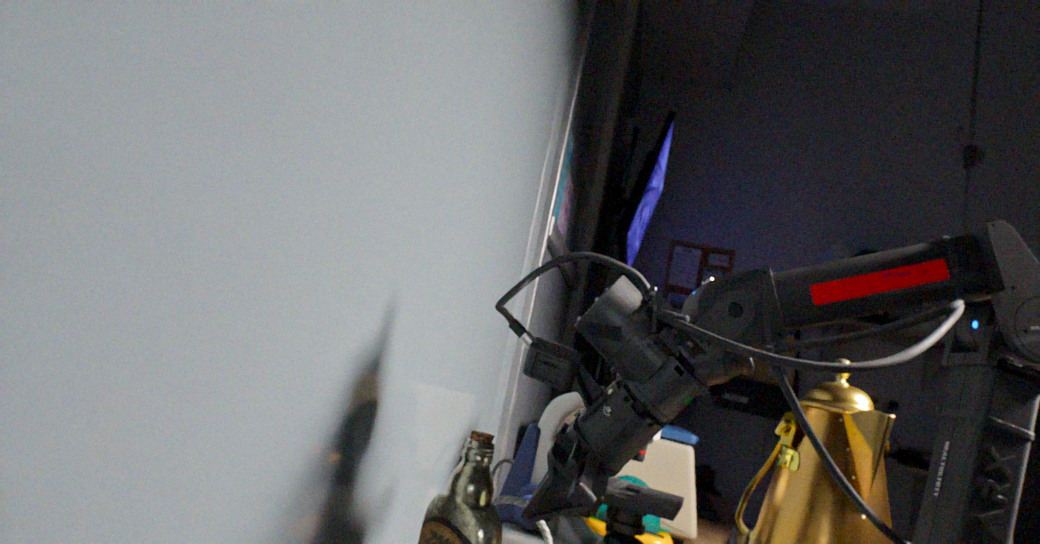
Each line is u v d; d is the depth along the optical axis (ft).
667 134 6.489
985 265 1.676
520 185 3.116
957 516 1.574
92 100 0.761
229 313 1.081
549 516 1.755
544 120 3.424
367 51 1.397
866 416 2.193
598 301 1.648
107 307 0.832
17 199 0.692
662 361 1.616
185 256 0.956
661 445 4.009
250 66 1.028
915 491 8.109
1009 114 9.030
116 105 0.794
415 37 1.630
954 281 1.661
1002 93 9.106
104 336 0.835
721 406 8.387
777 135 9.431
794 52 9.669
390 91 1.541
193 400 1.028
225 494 1.156
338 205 1.385
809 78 9.549
